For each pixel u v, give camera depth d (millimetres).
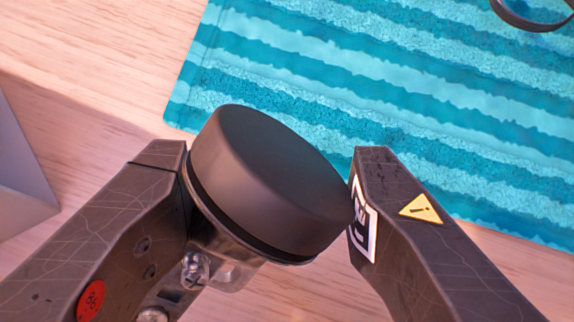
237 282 154
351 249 108
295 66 202
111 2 206
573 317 200
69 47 203
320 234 89
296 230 86
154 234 94
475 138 202
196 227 109
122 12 205
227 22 203
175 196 97
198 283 118
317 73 202
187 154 102
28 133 198
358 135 200
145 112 201
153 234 93
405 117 202
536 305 200
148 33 205
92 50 203
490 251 201
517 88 206
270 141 102
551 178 202
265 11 204
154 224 92
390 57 205
